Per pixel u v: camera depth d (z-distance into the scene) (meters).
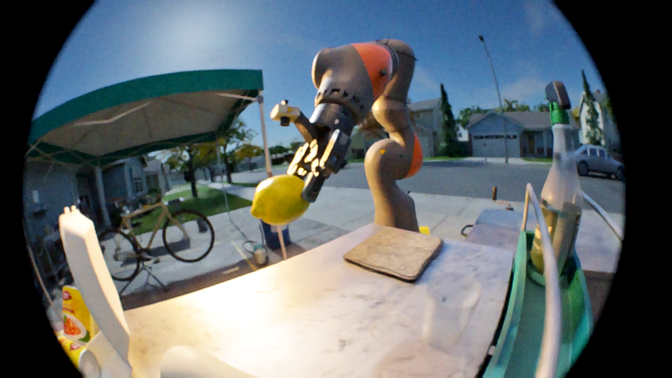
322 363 0.195
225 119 3.047
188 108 2.594
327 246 0.553
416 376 0.148
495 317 0.185
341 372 0.177
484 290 0.249
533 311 0.128
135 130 2.506
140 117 2.337
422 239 0.466
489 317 0.191
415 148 0.699
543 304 0.126
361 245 0.497
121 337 0.105
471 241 0.498
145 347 0.170
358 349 0.211
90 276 0.096
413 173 0.748
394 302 0.293
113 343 0.087
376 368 0.175
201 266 2.237
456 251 0.400
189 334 0.230
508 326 0.110
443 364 0.151
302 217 4.049
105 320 0.093
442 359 0.159
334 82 0.308
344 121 0.309
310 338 0.241
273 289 0.373
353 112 0.322
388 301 0.298
